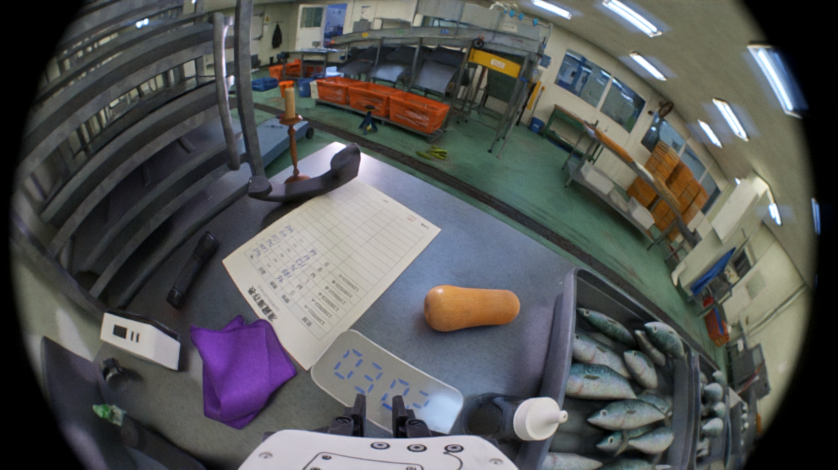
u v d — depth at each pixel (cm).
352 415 10.2
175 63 15.4
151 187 24.0
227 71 409.8
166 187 27.8
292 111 29.7
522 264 38.3
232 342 19.4
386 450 6.1
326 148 50.9
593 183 251.7
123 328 8.4
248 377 16.8
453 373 24.2
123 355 9.2
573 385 20.9
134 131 14.8
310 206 36.8
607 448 13.5
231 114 244.3
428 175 204.9
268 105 273.4
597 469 10.6
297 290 26.8
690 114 140.9
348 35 242.8
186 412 11.1
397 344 25.6
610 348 25.5
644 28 68.5
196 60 32.9
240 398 13.9
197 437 9.6
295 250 30.6
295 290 26.7
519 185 231.3
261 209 34.7
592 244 193.8
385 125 263.5
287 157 186.1
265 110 259.7
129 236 21.3
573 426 18.0
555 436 17.3
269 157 161.9
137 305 15.6
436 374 23.9
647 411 14.3
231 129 31.7
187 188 35.0
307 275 28.6
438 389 19.7
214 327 20.3
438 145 251.5
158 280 20.1
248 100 35.2
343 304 27.1
